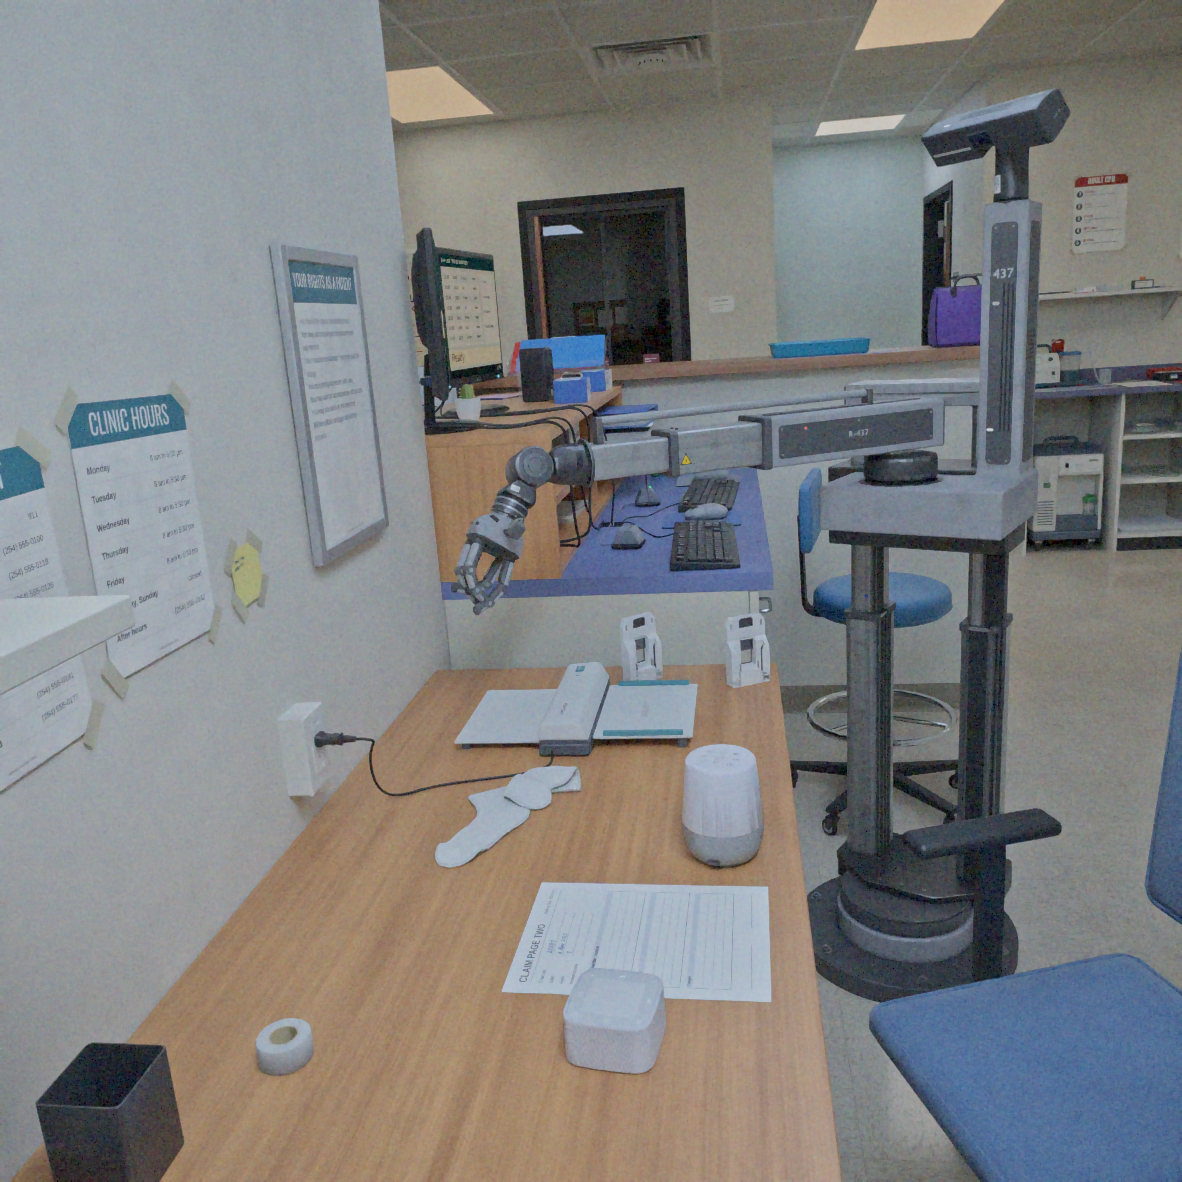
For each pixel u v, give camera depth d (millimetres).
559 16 4047
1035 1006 1411
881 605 2301
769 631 3664
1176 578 5084
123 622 577
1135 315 5798
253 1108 935
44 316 956
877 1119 1835
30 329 936
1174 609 4601
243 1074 980
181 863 1156
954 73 5581
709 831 1262
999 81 5593
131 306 1094
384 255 1899
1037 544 5789
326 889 1302
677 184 5945
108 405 1043
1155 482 5546
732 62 4992
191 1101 950
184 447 1184
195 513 1204
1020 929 2357
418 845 1398
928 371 3369
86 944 987
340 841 1425
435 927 1202
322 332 1563
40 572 934
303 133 1554
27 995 904
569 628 2179
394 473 1916
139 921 1073
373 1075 967
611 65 4922
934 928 2177
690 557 2149
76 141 1011
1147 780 3025
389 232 1931
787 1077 928
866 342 3350
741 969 1084
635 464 1776
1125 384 5576
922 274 7598
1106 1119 1207
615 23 4212
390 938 1186
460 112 5661
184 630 1172
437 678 2075
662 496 3073
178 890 1148
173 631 1149
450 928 1197
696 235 6002
